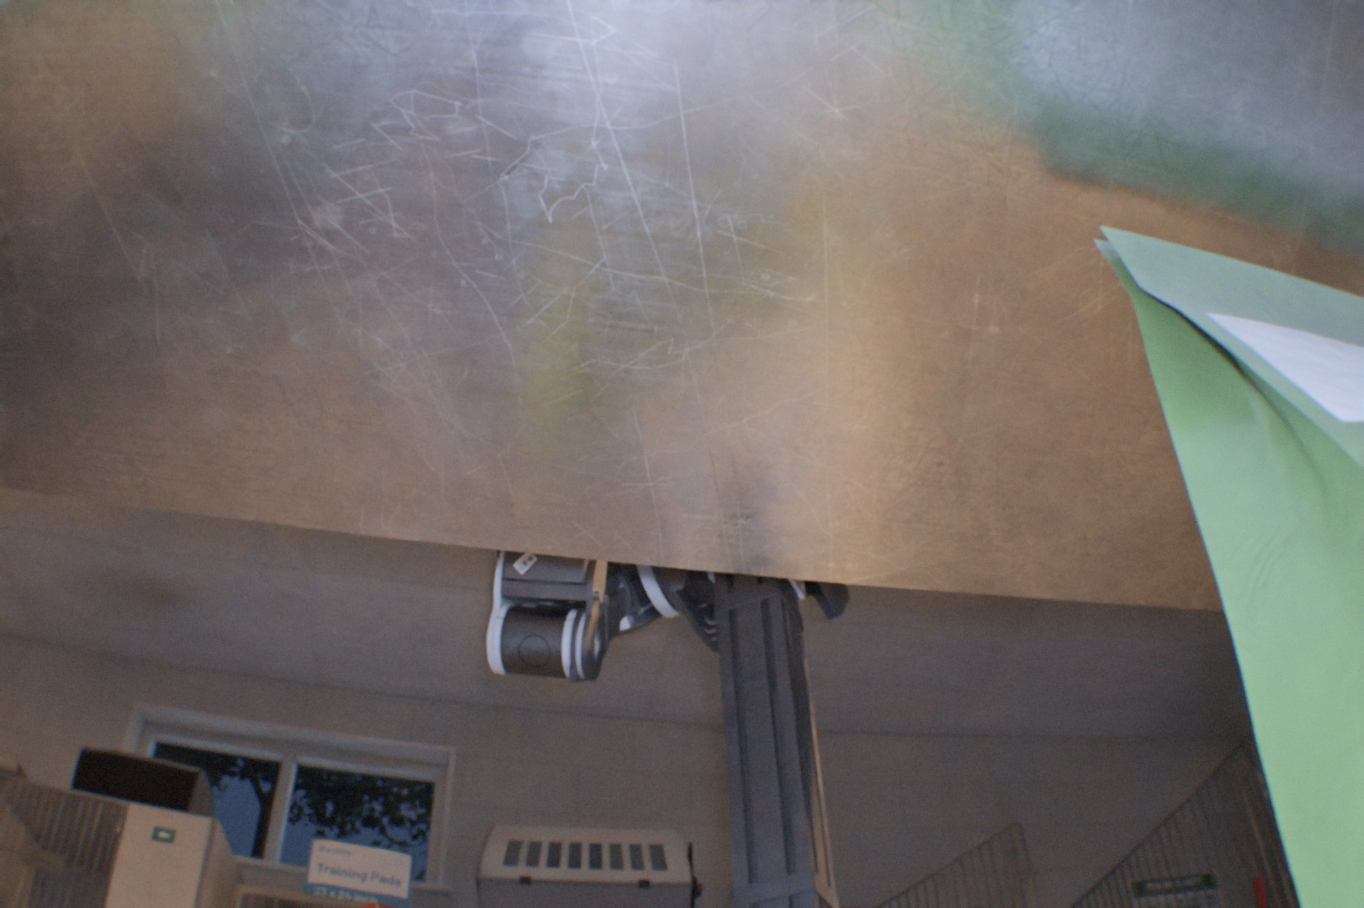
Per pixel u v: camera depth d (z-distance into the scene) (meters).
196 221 0.432
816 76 0.402
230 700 3.564
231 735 3.565
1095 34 0.385
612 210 0.443
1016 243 0.458
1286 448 0.323
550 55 0.392
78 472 0.534
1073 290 0.477
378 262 0.455
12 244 0.428
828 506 0.572
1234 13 0.373
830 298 0.478
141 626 3.454
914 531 0.588
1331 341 0.359
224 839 2.652
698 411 0.522
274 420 0.515
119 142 0.399
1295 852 0.259
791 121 0.416
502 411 0.518
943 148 0.425
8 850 2.306
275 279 0.457
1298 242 0.455
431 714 3.719
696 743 3.849
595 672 0.845
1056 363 0.507
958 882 3.570
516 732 3.738
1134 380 0.516
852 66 0.399
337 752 3.623
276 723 3.543
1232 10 0.372
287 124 0.403
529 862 3.055
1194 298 0.386
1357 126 0.407
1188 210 0.444
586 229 0.449
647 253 0.459
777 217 0.448
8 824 2.357
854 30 0.387
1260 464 0.335
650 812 3.597
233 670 3.636
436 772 3.655
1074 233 0.454
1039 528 0.591
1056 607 3.521
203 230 0.435
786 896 0.721
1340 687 0.263
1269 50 0.384
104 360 0.481
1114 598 0.641
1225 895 3.641
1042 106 0.410
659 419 0.525
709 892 3.400
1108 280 0.472
